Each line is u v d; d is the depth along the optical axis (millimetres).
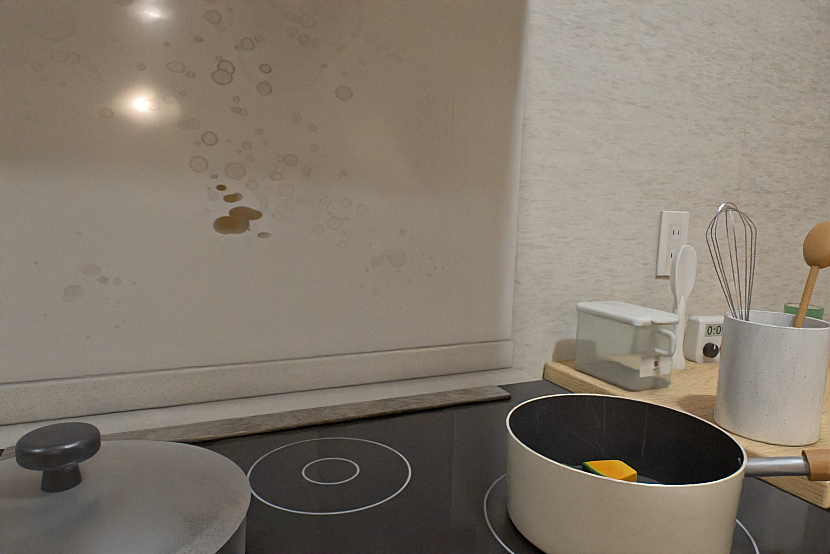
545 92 880
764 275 1174
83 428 288
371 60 751
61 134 614
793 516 474
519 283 908
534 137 883
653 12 952
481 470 538
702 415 719
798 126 1157
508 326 905
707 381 867
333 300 773
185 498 287
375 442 594
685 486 364
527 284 915
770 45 1088
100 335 656
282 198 725
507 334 907
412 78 779
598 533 379
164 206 667
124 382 663
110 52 623
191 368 699
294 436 603
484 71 826
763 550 424
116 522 259
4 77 586
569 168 920
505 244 882
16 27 585
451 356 852
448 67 800
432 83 793
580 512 383
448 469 538
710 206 1076
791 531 451
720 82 1043
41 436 277
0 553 235
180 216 676
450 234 838
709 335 968
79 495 276
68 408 641
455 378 841
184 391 693
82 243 636
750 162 1108
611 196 966
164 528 263
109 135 633
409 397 719
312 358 762
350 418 650
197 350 705
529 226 901
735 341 655
